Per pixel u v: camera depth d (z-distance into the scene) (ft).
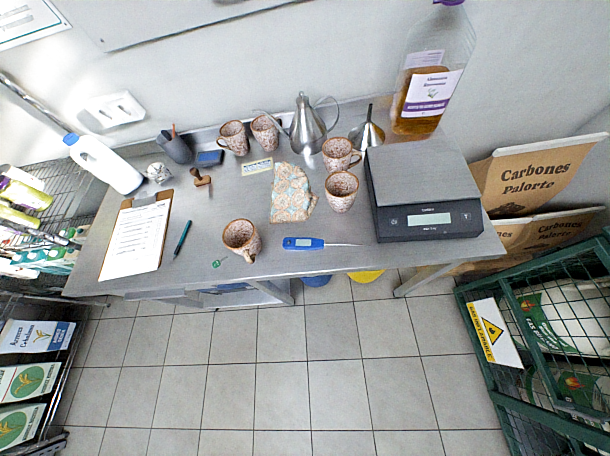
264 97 2.381
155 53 1.951
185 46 1.918
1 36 1.750
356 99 2.402
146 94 2.277
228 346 4.424
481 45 2.018
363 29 1.874
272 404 3.853
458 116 2.716
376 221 1.763
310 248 1.847
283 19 1.787
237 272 1.920
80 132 2.638
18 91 2.071
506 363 2.874
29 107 2.316
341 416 3.615
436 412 3.429
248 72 2.142
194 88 2.252
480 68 2.205
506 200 3.085
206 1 1.623
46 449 3.819
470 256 1.645
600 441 1.847
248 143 2.509
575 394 2.399
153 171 2.448
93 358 4.794
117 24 1.709
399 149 1.917
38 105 2.216
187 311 4.912
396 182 1.768
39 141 2.715
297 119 2.140
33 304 4.834
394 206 1.717
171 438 3.875
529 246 3.242
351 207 2.017
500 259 3.887
